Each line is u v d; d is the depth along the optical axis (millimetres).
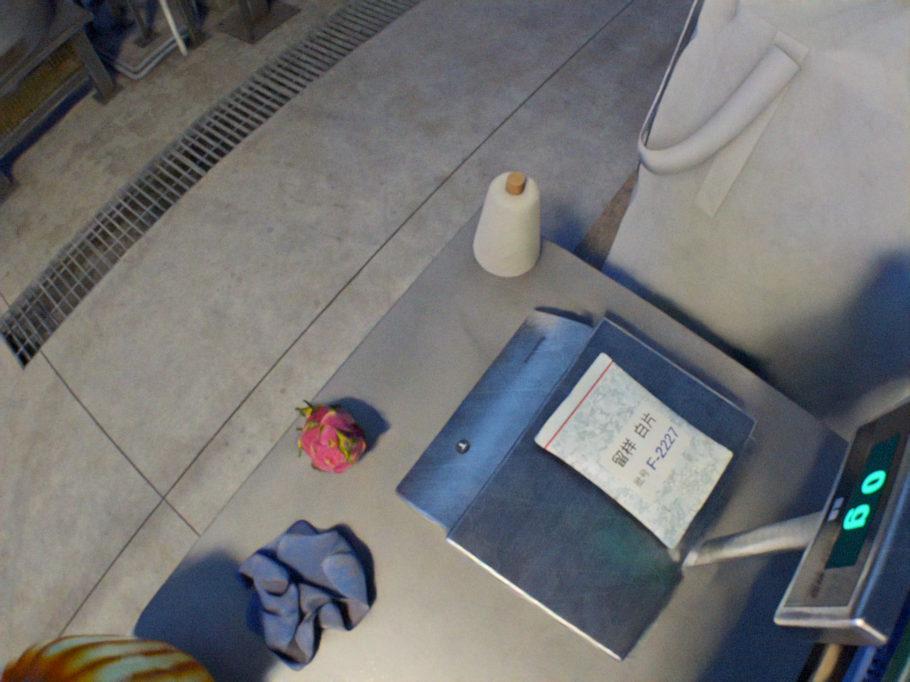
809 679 1061
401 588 636
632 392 602
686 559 572
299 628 587
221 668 587
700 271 1131
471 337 769
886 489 291
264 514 668
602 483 567
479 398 682
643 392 605
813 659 1187
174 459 1529
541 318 725
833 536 322
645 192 1127
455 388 740
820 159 760
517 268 778
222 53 2259
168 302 1738
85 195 1932
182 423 1574
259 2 2262
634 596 539
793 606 314
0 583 1330
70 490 1473
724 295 1121
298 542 639
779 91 703
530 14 2364
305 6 2395
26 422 1553
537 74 2183
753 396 738
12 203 1931
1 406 1571
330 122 2058
